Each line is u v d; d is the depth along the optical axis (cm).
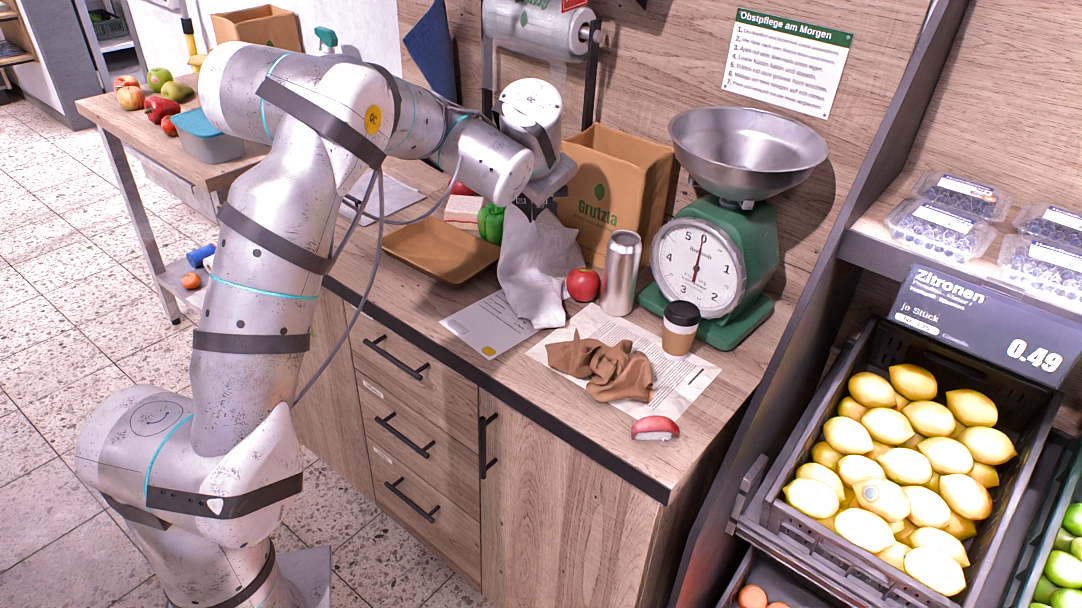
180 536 74.3
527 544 144.1
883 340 122.6
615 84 146.2
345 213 160.3
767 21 120.2
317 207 66.7
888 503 100.9
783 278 141.5
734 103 131.2
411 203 165.8
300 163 65.8
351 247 149.8
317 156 66.3
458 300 136.8
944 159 109.9
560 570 140.1
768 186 109.4
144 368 242.7
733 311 126.4
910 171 114.0
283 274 65.8
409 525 181.3
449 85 166.7
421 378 132.8
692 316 119.0
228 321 65.1
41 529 190.4
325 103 64.9
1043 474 115.1
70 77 377.1
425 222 156.5
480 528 155.5
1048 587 100.9
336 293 142.1
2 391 230.3
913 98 95.6
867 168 92.8
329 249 74.9
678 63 134.8
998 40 98.5
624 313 134.3
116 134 199.1
